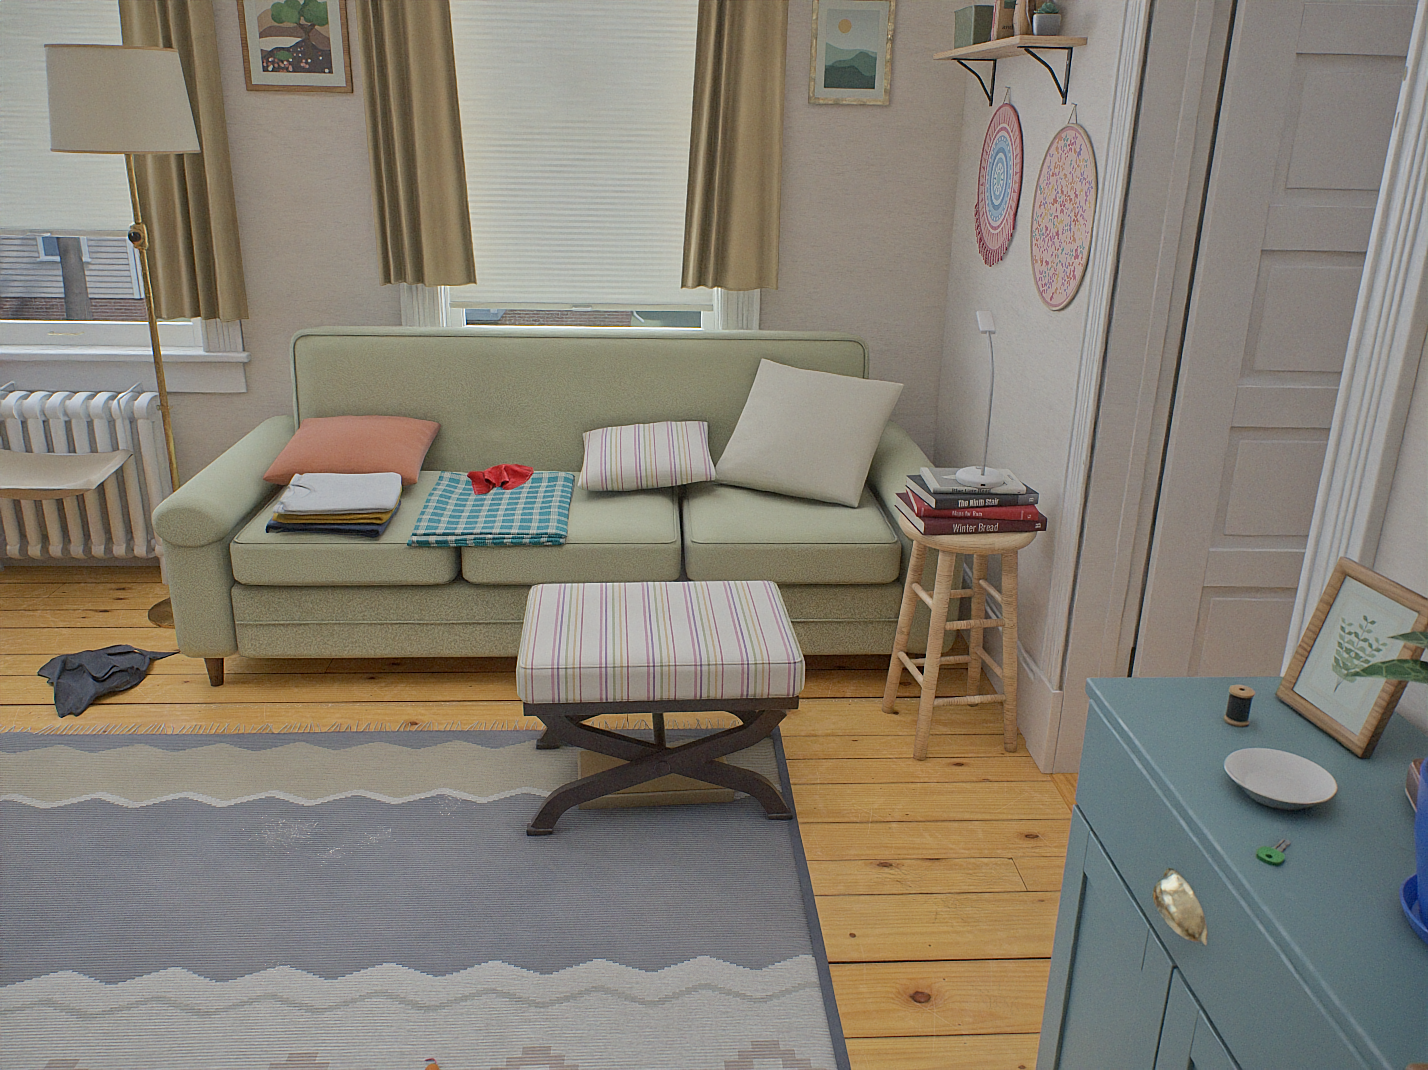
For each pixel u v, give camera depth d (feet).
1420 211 4.531
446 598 9.575
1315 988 3.181
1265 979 3.415
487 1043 6.132
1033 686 9.003
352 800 8.258
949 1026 6.340
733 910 7.203
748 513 9.893
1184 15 7.032
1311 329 7.600
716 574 9.530
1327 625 4.551
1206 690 4.767
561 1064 6.006
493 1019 6.294
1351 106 7.135
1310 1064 3.182
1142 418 7.851
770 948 6.881
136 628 10.925
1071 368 8.437
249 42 10.768
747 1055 6.090
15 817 7.974
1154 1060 4.169
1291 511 8.030
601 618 8.111
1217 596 8.254
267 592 9.472
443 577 9.413
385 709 9.552
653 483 10.263
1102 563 8.239
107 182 11.184
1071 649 8.459
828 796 8.465
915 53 11.162
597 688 7.491
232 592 9.470
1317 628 4.580
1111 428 7.900
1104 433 7.910
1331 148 7.217
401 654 9.727
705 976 6.644
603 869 7.559
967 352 11.204
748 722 7.819
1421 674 3.170
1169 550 8.084
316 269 11.526
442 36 10.645
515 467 10.626
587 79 11.106
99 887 7.286
